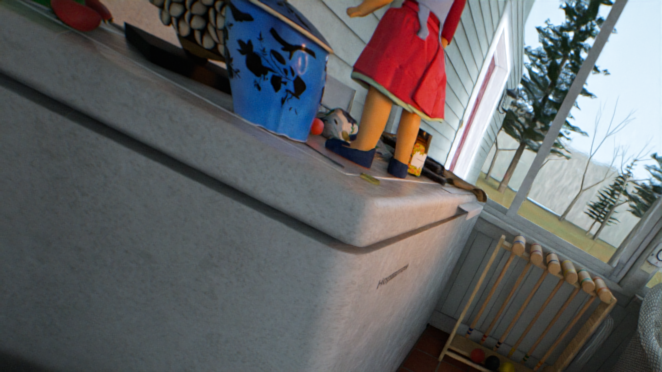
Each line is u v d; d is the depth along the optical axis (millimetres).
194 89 281
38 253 295
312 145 326
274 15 232
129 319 323
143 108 229
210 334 324
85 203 268
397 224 324
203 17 301
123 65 234
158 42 312
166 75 274
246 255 278
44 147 248
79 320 330
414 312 812
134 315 320
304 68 263
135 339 336
